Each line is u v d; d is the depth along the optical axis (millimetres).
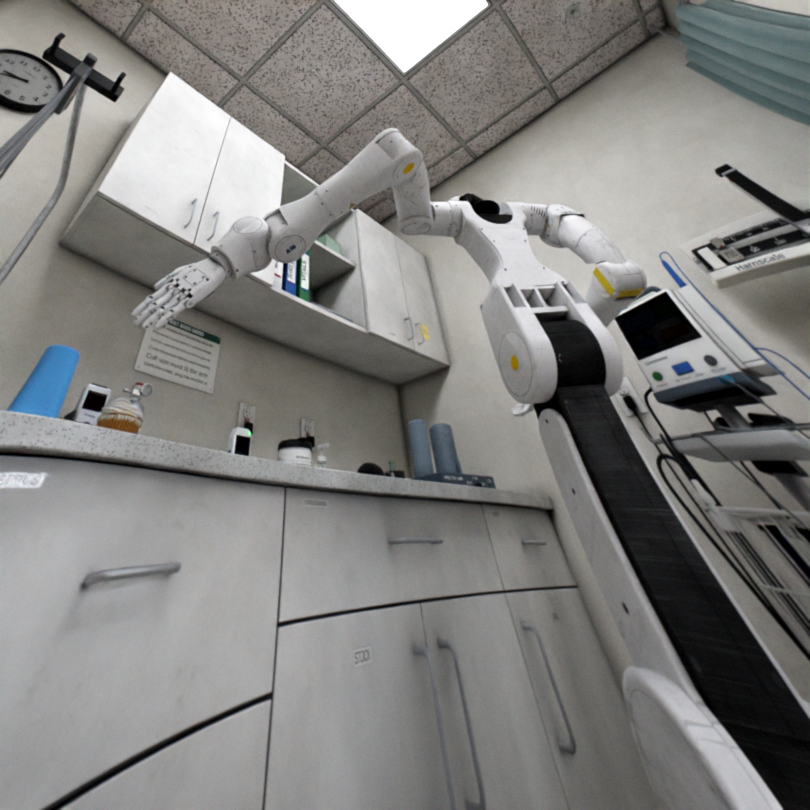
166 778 403
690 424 1109
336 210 797
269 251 769
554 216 1055
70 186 1234
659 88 1762
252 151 1608
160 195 1116
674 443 812
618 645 1030
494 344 809
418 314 1852
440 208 1063
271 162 1668
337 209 797
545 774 724
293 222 772
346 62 1991
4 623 371
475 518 932
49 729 369
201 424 1104
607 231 1602
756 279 1177
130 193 1036
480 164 2404
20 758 357
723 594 491
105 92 847
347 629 573
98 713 387
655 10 1838
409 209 984
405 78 2072
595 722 881
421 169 889
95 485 451
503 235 980
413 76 2057
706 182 1412
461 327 1873
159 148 1218
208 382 1204
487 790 632
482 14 1855
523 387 681
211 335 1323
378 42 1934
